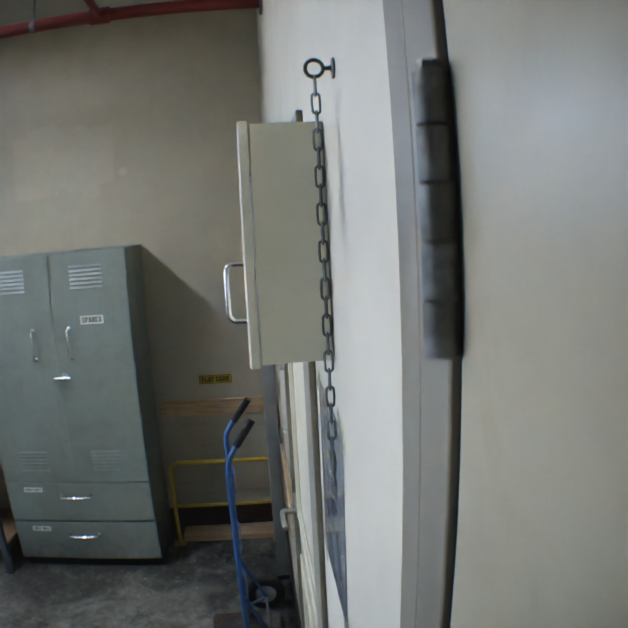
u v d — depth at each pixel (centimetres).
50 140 332.1
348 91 49.4
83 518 314.7
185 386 360.1
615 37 10.9
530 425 17.2
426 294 23.1
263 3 220.7
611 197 12.1
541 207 15.7
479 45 18.6
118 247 305.2
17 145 330.2
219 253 351.5
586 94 12.6
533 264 16.5
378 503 47.8
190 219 347.2
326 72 61.6
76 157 335.3
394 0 27.1
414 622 30.8
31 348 299.4
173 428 362.9
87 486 312.4
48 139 331.9
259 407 364.2
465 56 20.0
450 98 22.5
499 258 19.0
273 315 70.0
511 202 17.7
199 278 352.3
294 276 69.6
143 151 339.0
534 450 16.9
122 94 332.9
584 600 13.4
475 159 20.4
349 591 69.4
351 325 57.0
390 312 40.0
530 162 16.1
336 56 54.1
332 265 68.0
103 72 329.7
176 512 350.1
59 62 325.8
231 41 334.8
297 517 189.8
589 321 13.6
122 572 317.4
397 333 38.3
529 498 17.2
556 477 15.4
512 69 16.4
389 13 28.3
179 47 332.3
